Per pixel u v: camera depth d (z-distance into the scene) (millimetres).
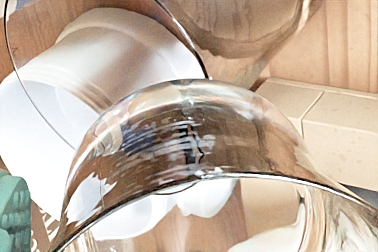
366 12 316
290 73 353
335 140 324
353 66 333
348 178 332
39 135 416
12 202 150
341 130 320
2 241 135
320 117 327
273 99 344
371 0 312
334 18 325
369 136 314
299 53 344
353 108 328
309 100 338
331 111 329
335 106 331
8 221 144
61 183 416
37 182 410
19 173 406
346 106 330
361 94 335
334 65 338
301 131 332
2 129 397
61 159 422
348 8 319
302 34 338
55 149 422
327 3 323
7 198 146
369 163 321
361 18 319
